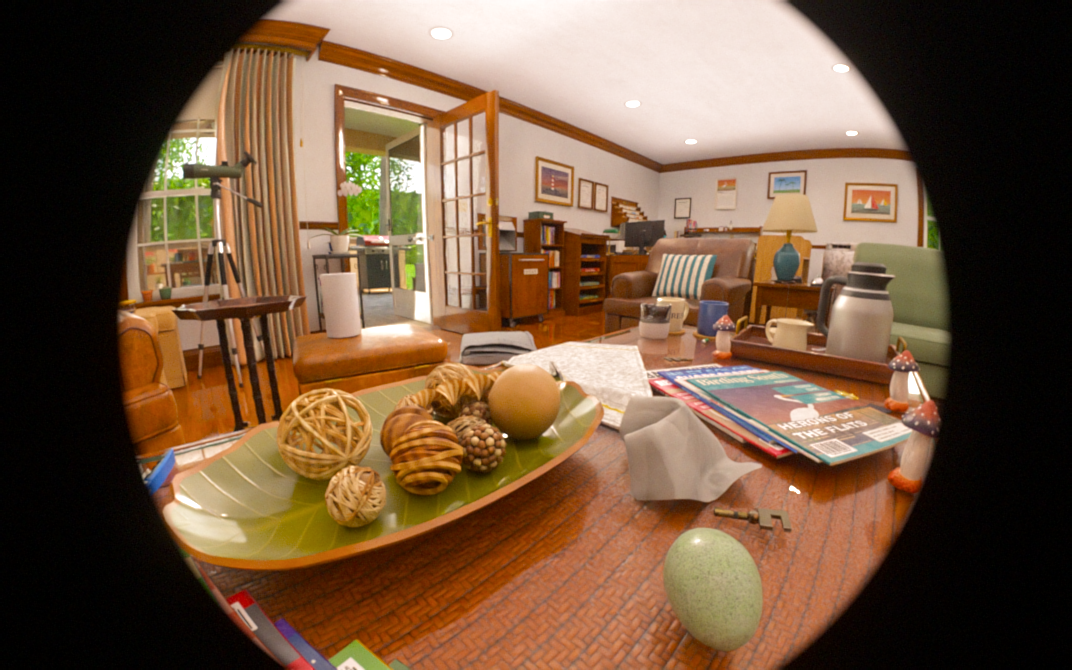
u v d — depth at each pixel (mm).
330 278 1247
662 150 5500
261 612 187
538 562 275
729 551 199
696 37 2409
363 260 6704
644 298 2585
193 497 248
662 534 303
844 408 466
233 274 2076
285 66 2198
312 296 2783
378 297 6342
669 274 2761
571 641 209
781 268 2259
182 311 973
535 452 392
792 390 540
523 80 3283
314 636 198
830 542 274
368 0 1977
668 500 349
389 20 2239
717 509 309
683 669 185
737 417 470
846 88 2721
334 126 2669
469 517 325
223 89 1946
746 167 5508
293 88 2331
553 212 4646
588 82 3301
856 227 4591
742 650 192
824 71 2536
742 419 462
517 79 3262
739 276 2558
